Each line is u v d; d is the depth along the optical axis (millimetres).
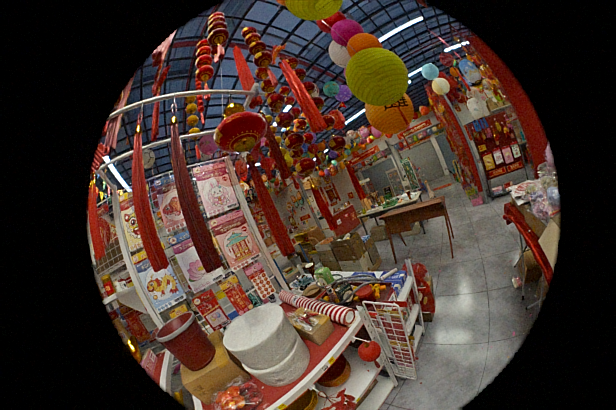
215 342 434
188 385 178
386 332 558
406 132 5106
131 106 156
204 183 769
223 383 270
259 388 299
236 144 429
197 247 301
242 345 306
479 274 1133
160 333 269
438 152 7621
